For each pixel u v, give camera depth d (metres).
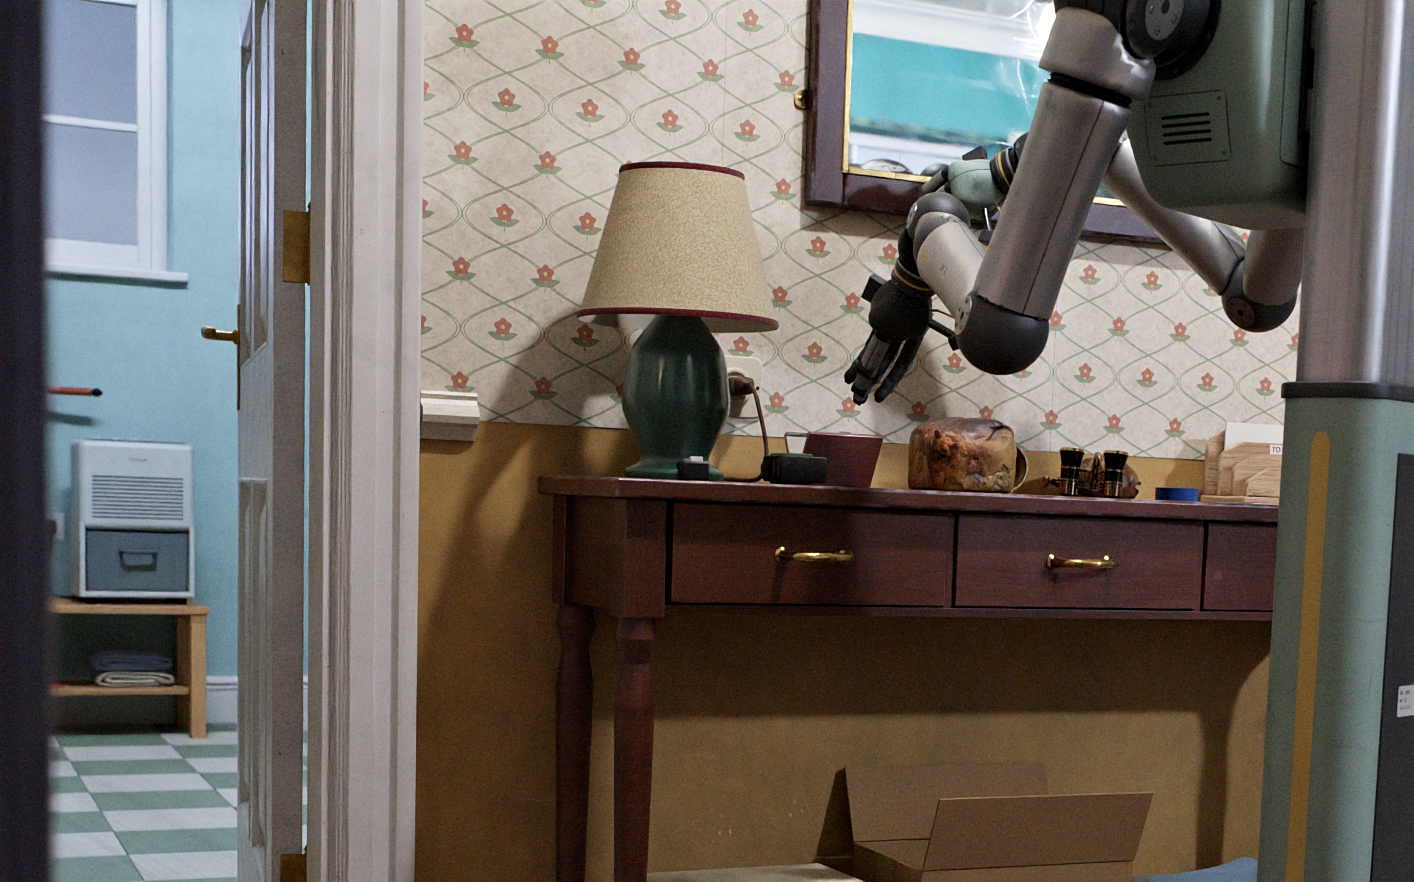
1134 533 2.707
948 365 2.902
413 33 2.487
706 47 2.686
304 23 2.599
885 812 2.899
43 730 0.544
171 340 6.419
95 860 4.214
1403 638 2.111
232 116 6.424
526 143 2.593
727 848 2.836
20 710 0.541
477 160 2.568
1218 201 2.121
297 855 2.716
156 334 6.397
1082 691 3.070
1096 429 3.026
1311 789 2.081
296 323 2.638
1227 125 2.068
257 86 2.999
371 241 2.499
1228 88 2.055
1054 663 3.042
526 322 2.620
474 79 2.554
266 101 2.833
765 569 2.473
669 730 2.776
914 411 2.886
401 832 2.596
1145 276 3.033
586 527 2.552
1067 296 2.977
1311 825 2.084
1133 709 3.116
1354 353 2.039
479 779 2.664
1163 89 2.100
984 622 2.979
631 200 2.446
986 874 2.713
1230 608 2.792
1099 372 3.017
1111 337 3.019
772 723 2.844
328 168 2.488
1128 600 2.715
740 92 2.714
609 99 2.635
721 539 2.442
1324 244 2.049
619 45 2.633
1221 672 3.182
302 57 2.603
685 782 2.795
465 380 2.593
